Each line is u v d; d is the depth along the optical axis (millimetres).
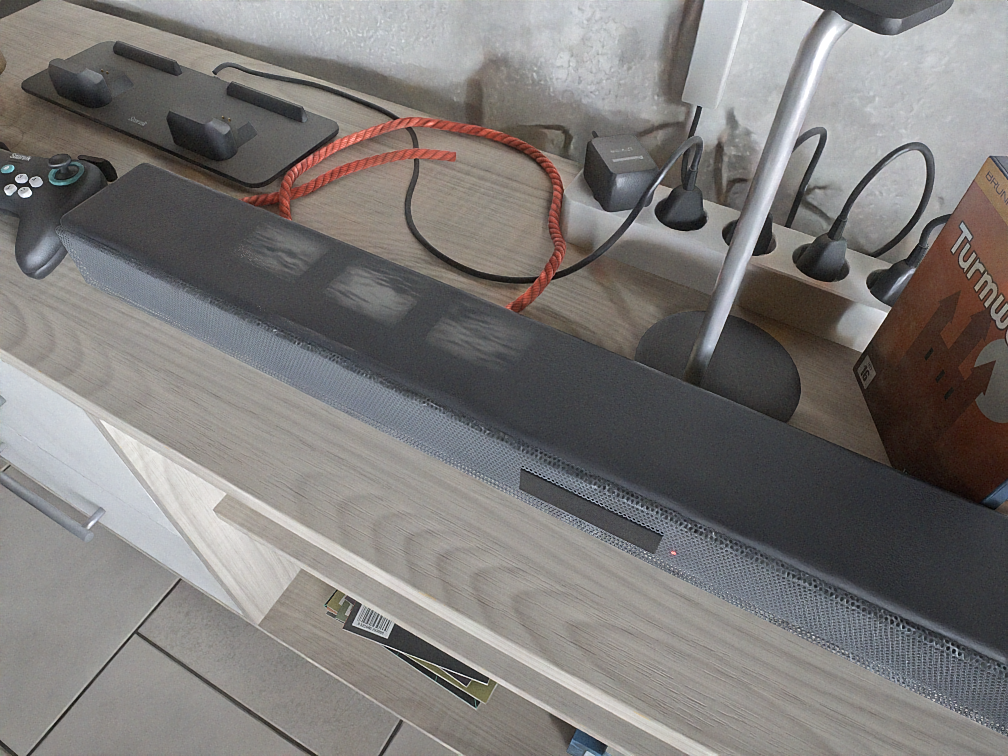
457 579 364
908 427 398
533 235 542
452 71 675
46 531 903
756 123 563
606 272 518
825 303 462
